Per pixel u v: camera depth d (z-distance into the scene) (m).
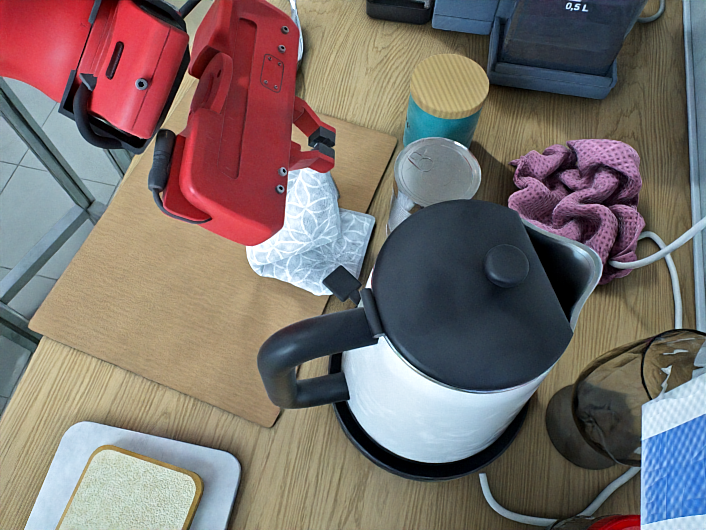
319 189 0.471
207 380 0.498
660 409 0.216
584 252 0.326
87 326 0.521
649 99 0.654
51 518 0.442
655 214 0.584
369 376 0.362
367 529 0.449
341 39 0.695
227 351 0.511
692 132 0.625
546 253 0.344
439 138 0.490
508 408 0.328
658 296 0.542
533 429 0.485
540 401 0.496
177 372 0.502
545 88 0.639
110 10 0.314
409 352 0.291
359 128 0.628
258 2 0.422
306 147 0.615
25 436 0.480
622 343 0.520
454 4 0.655
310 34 0.699
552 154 0.583
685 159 0.616
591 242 0.532
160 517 0.432
